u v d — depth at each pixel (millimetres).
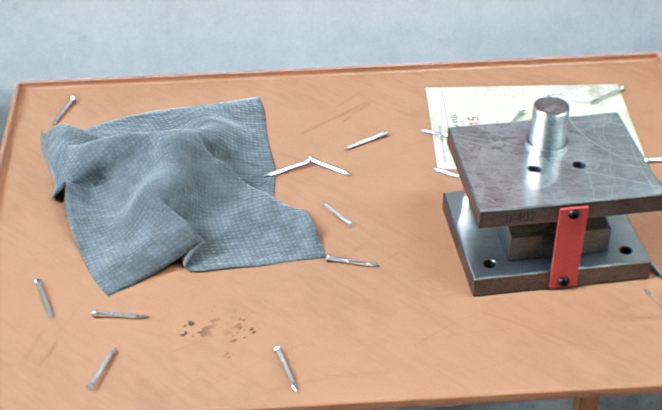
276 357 1022
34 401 987
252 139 1259
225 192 1179
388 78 1356
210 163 1183
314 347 1030
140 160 1191
